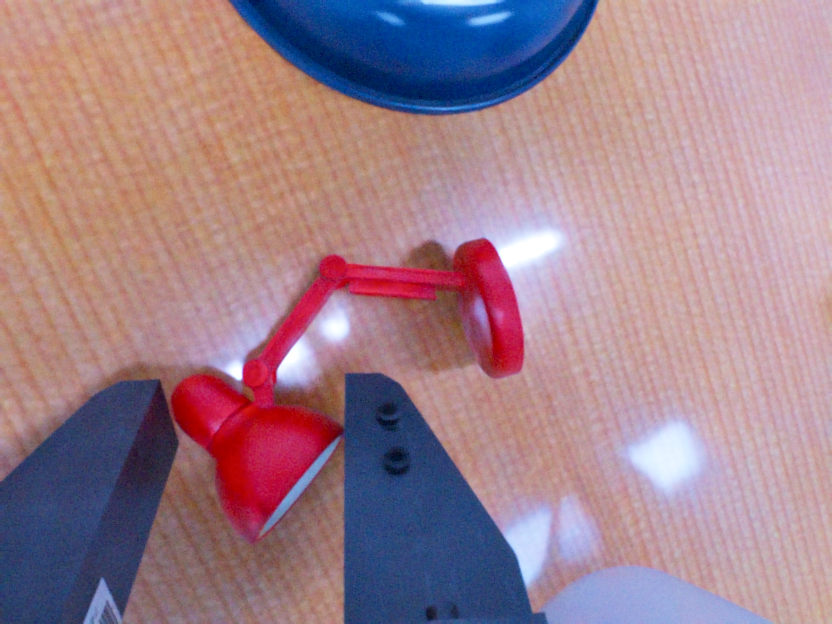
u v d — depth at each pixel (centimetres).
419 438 12.9
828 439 24.3
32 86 14.4
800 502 24.0
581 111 19.6
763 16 22.2
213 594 16.4
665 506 21.6
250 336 16.4
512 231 19.0
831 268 23.9
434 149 18.0
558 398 19.8
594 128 19.8
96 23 14.8
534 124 19.1
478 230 18.6
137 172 15.3
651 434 21.2
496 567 10.3
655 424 21.2
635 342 20.8
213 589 16.4
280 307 16.7
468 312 16.6
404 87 17.1
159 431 14.0
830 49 23.5
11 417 14.6
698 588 18.2
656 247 20.9
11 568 9.7
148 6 15.2
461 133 18.3
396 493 11.6
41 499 10.9
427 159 17.9
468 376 18.7
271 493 13.0
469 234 18.5
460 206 18.3
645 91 20.5
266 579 16.9
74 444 12.2
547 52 18.6
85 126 14.8
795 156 23.0
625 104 20.2
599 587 18.4
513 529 19.5
